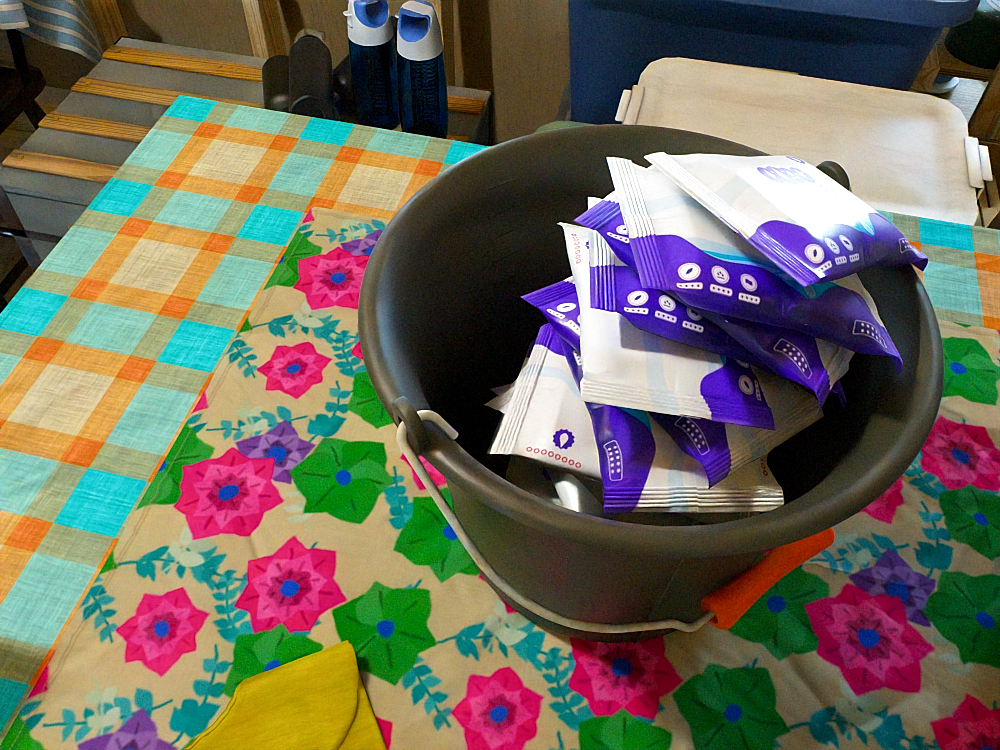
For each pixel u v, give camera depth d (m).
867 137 1.132
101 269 0.838
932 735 0.581
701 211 0.452
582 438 0.515
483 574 0.629
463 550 0.659
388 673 0.601
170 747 0.568
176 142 0.961
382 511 0.679
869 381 0.506
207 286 0.827
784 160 0.506
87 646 0.609
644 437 0.486
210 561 0.650
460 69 2.113
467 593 0.638
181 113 0.994
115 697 0.588
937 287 0.842
